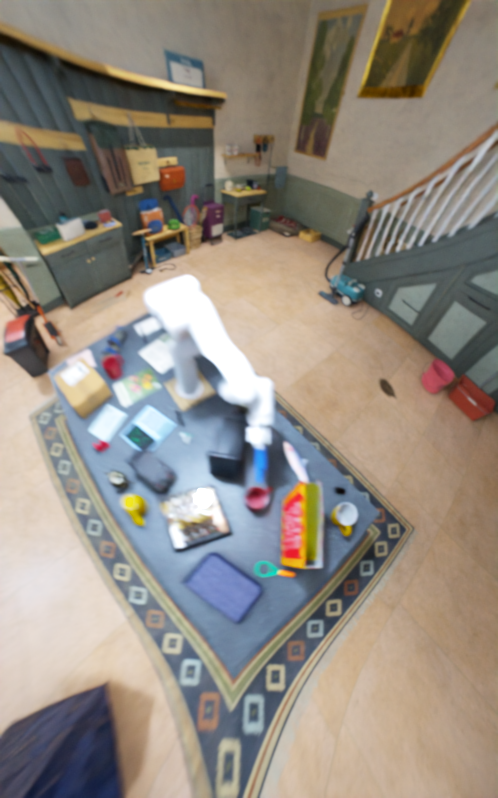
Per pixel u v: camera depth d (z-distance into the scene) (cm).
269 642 125.4
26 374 217.4
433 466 194.9
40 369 211.7
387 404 226.1
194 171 273.8
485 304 193.5
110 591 133.9
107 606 129.0
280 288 306.2
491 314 193.8
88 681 111.6
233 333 257.9
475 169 218.0
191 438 113.4
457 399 228.3
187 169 266.4
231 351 68.5
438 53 210.5
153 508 96.3
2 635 119.1
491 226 167.6
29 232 209.5
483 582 146.7
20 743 98.2
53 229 212.5
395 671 120.7
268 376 232.4
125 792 99.5
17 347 179.1
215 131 254.5
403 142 240.9
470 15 199.4
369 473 190.2
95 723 98.7
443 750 111.3
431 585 144.1
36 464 172.5
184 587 81.5
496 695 122.0
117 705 108.3
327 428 209.0
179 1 194.5
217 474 104.2
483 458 200.9
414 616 134.3
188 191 291.8
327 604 138.6
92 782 88.3
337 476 108.2
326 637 127.4
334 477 107.9
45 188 197.0
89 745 94.1
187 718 107.0
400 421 217.3
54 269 219.6
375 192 285.6
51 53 159.5
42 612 123.9
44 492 162.1
